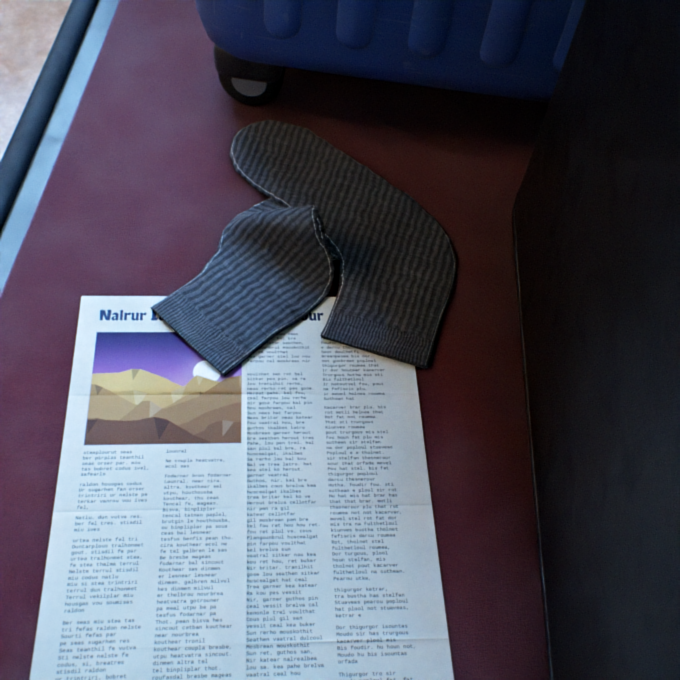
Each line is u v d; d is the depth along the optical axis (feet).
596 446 1.365
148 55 2.353
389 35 1.960
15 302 1.898
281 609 1.575
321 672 1.522
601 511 1.322
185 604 1.569
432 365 1.881
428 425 1.801
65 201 2.061
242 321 1.889
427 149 2.234
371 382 1.844
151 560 1.608
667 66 1.223
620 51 1.423
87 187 2.089
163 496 1.676
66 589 1.570
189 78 2.316
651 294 1.200
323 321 1.921
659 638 1.093
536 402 1.726
